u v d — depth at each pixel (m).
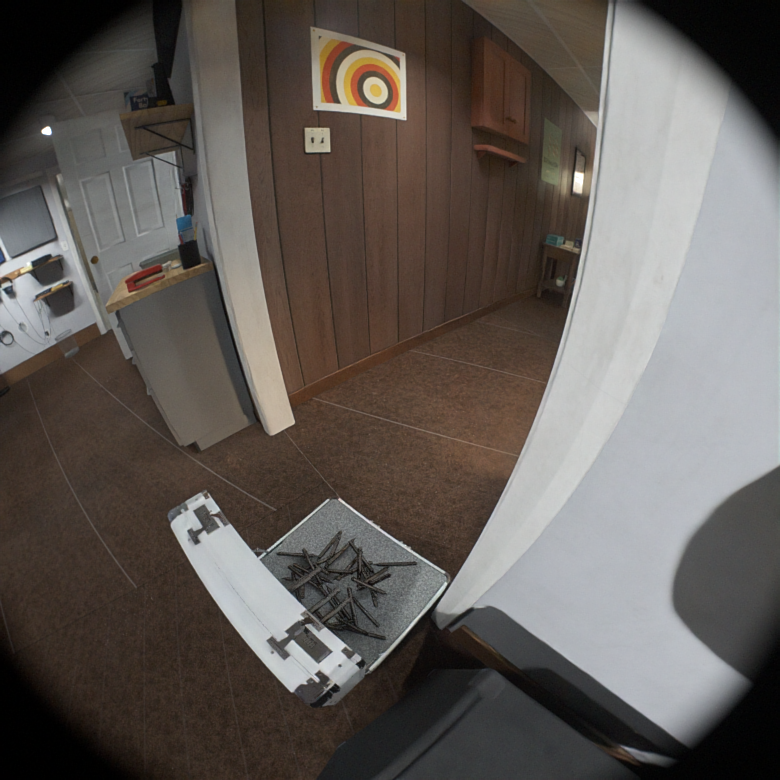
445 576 0.748
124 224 1.489
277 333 1.261
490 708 0.208
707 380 0.108
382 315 1.627
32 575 0.595
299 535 0.842
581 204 2.801
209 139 0.585
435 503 1.079
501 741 0.174
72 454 1.163
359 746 0.305
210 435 1.270
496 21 0.850
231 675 0.552
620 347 0.138
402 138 1.101
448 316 2.026
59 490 0.958
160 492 1.058
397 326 1.746
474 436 1.337
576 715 0.343
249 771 0.341
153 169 1.414
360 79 0.803
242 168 0.710
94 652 0.478
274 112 0.722
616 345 0.140
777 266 0.059
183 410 1.118
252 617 0.343
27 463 1.053
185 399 1.106
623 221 0.108
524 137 1.464
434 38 0.812
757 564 0.091
